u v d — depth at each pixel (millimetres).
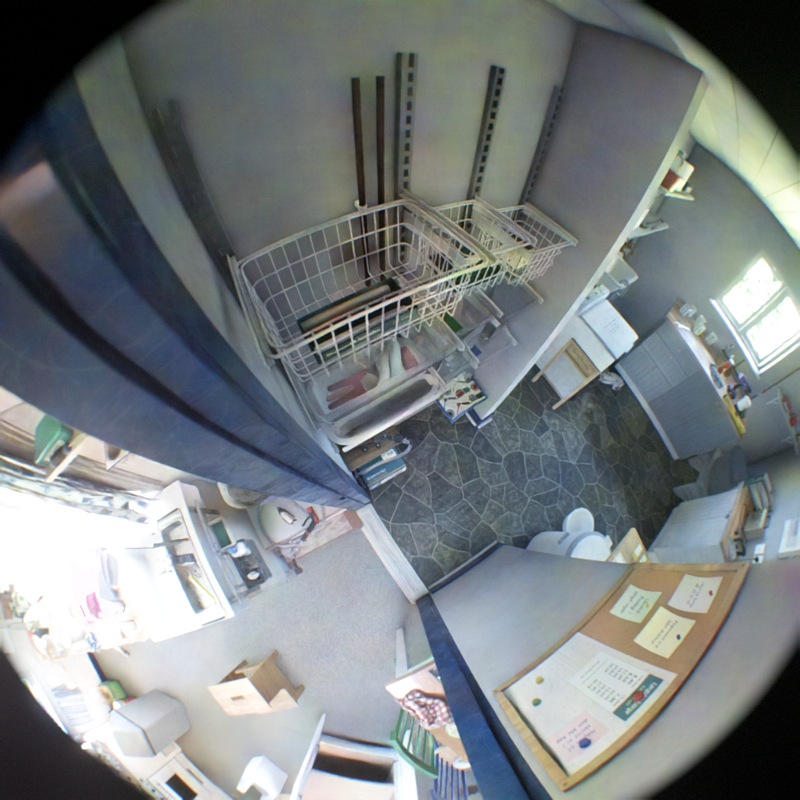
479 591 1156
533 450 1962
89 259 65
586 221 600
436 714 689
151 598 808
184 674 1091
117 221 81
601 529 1712
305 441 503
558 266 796
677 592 309
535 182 654
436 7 131
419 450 1949
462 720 373
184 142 204
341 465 1276
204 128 212
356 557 1657
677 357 1540
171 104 137
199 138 222
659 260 1606
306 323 524
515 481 1873
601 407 2115
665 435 1954
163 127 160
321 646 1385
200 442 226
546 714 269
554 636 524
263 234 454
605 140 373
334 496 850
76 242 54
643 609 366
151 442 178
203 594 840
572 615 560
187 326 165
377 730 1083
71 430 362
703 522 1173
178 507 942
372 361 855
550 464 1921
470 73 290
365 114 328
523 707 325
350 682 1275
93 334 94
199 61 105
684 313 1480
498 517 1775
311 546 1649
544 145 526
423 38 199
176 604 887
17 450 259
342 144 369
